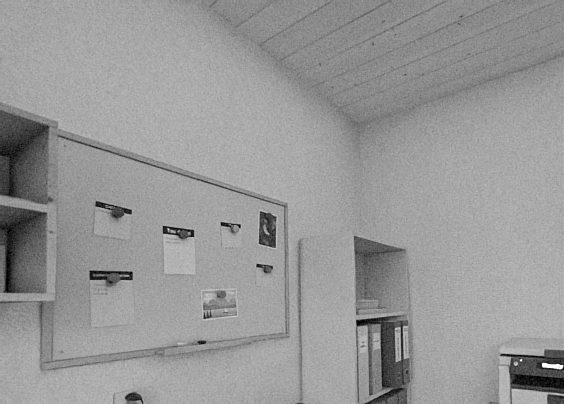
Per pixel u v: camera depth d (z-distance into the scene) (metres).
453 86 1.749
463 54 1.522
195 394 1.145
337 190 1.891
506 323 1.644
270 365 1.428
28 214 0.654
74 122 0.895
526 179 1.613
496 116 1.692
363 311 1.546
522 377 1.283
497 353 1.663
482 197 1.718
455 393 1.766
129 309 0.974
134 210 0.998
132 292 0.983
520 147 1.630
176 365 1.095
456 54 1.521
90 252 0.903
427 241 1.868
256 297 1.365
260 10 1.276
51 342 0.824
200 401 1.159
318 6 1.260
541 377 1.271
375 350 1.581
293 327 1.554
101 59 0.953
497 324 1.666
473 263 1.734
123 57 1.001
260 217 1.398
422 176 1.892
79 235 0.884
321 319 1.505
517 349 1.202
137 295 0.995
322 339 1.500
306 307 1.553
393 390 1.791
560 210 1.536
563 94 1.541
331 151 1.859
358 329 1.466
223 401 1.234
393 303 1.915
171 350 1.014
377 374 1.588
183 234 1.098
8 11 0.797
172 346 1.076
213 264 1.209
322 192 1.776
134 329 0.984
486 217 1.705
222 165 1.271
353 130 2.059
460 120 1.787
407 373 1.763
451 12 1.298
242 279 1.311
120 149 0.968
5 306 0.773
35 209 0.629
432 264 1.849
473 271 1.733
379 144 2.043
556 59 1.559
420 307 1.880
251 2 1.238
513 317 1.628
